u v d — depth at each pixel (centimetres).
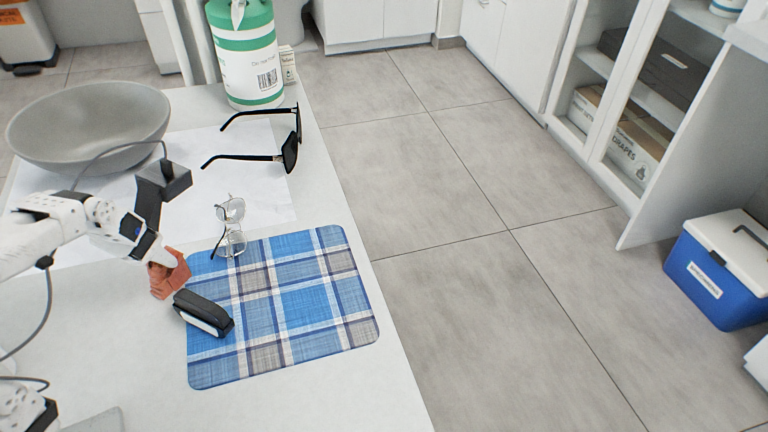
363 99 270.8
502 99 274.1
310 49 308.4
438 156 235.2
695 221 170.8
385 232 198.1
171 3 99.3
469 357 158.7
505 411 146.3
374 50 313.2
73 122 86.0
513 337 164.5
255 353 58.5
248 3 87.4
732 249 161.7
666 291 180.1
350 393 55.4
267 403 54.4
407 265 185.9
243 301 63.8
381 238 195.6
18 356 57.9
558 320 169.8
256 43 86.4
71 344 59.1
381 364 58.0
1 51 273.2
